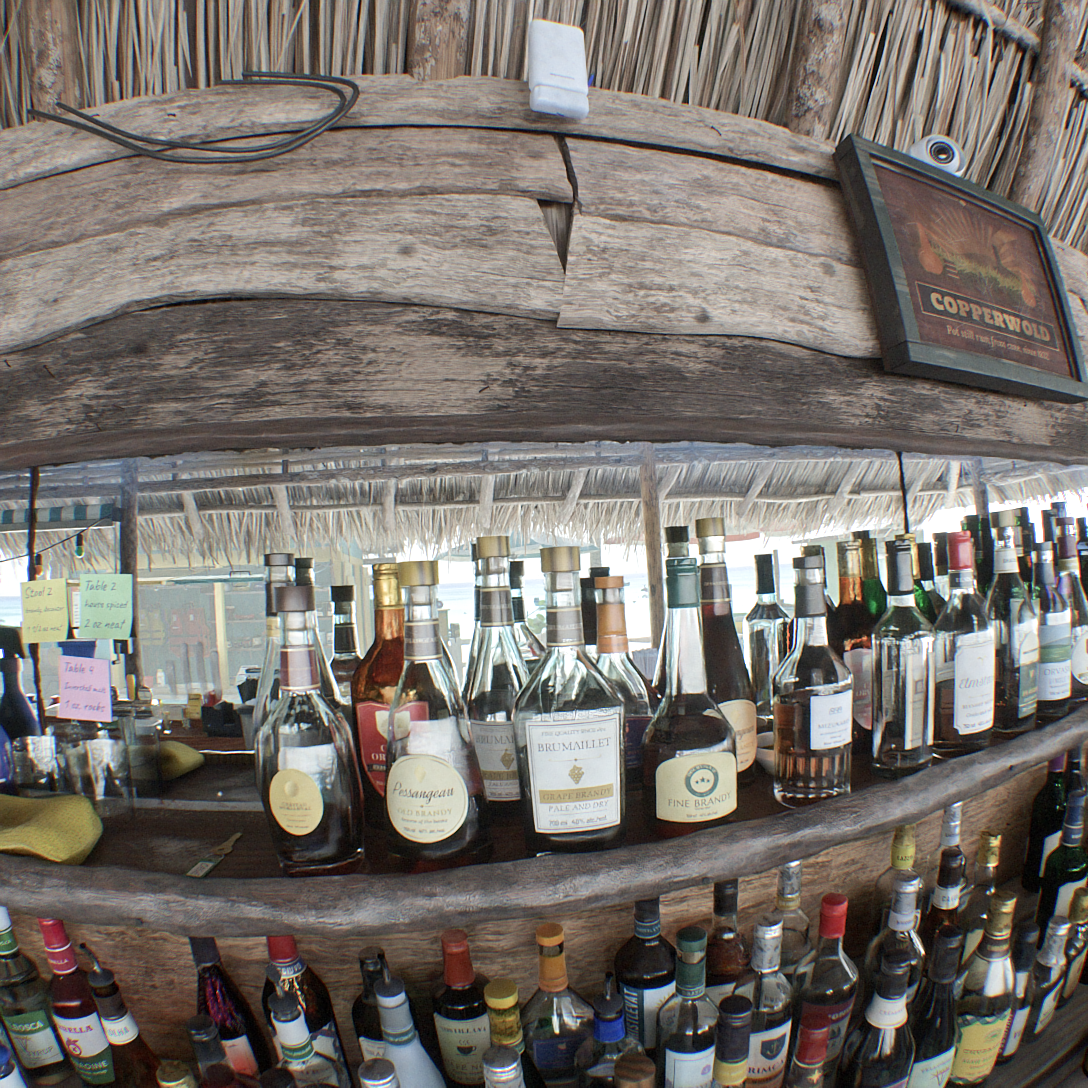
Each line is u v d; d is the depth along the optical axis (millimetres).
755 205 837
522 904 417
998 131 1020
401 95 718
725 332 797
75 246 609
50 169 586
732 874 462
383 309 720
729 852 465
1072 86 928
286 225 679
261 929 374
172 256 634
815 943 759
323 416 688
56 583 546
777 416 828
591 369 767
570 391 760
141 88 712
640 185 792
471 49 829
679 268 792
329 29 748
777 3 804
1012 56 873
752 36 863
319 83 647
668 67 903
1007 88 910
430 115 717
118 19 613
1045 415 998
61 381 608
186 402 651
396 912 399
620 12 788
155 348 641
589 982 678
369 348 711
